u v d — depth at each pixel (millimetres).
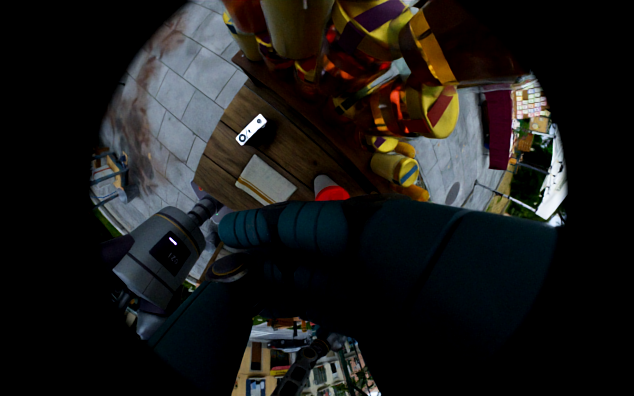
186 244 352
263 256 77
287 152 416
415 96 64
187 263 332
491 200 3430
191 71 515
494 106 906
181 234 342
